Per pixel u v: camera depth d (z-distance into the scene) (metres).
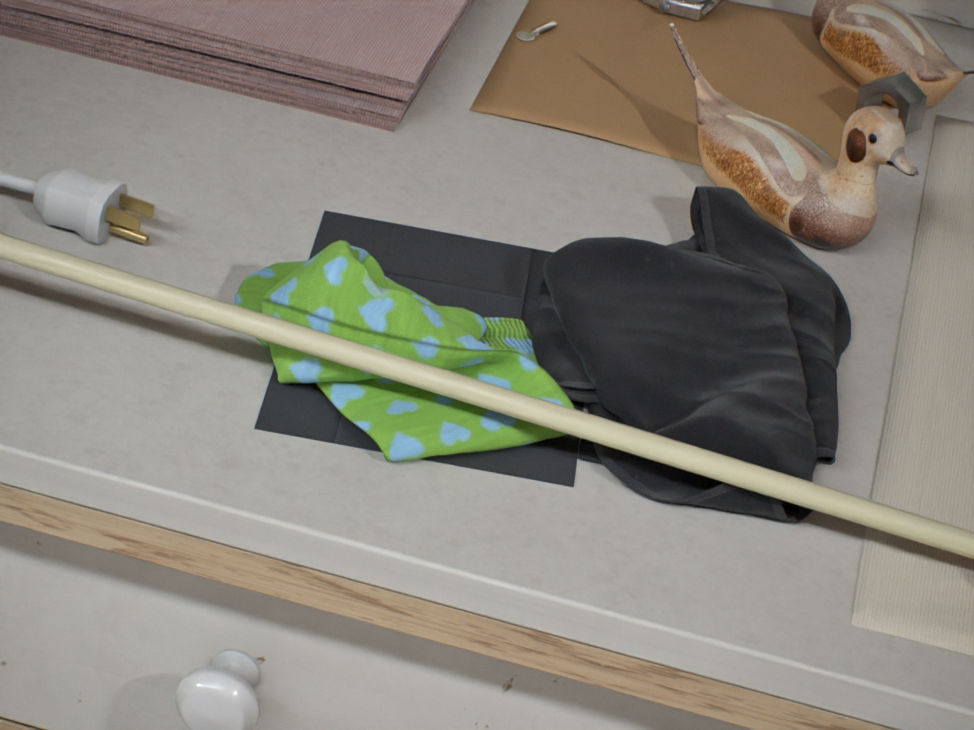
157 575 0.993
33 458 0.938
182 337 1.019
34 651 1.030
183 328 1.025
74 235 1.072
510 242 1.124
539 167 1.187
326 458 0.964
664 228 1.156
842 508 0.948
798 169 1.153
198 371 1.000
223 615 0.996
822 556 0.960
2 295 1.024
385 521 0.936
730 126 1.179
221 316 0.971
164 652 1.013
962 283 1.154
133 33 1.201
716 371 1.027
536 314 1.075
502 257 1.111
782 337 1.046
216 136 1.164
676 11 1.348
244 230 1.097
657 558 0.943
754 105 1.276
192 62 1.204
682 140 1.232
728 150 1.173
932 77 1.269
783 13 1.373
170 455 0.950
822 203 1.142
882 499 0.997
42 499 0.948
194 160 1.142
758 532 0.967
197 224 1.095
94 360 0.995
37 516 0.953
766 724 0.921
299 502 0.938
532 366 0.995
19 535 1.000
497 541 0.936
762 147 1.163
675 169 1.207
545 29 1.309
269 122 1.184
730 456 0.982
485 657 0.975
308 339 0.967
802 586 0.942
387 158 1.172
